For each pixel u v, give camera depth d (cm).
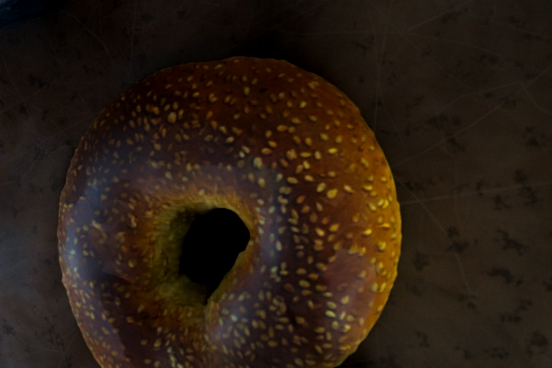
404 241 16.1
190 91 15.8
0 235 22.2
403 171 16.2
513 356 15.0
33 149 21.6
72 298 18.1
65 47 21.1
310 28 17.4
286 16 17.7
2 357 21.9
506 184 15.1
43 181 21.4
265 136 14.7
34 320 21.4
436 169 15.8
